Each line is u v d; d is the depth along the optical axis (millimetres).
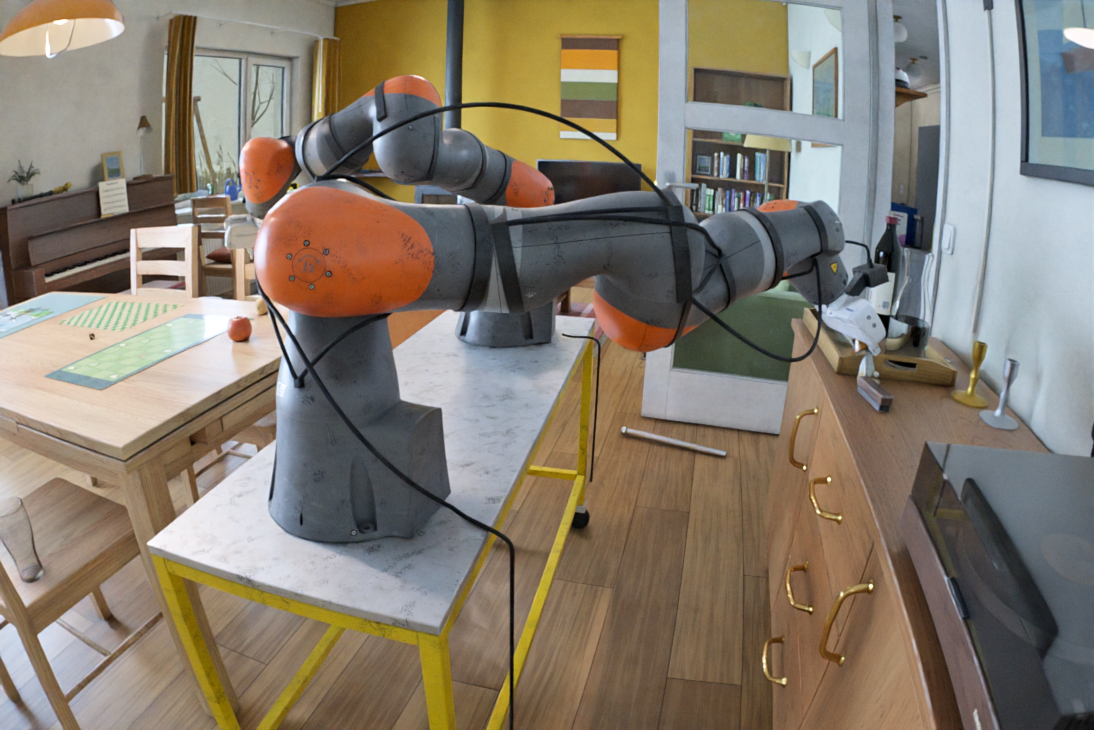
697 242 782
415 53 5557
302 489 797
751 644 1524
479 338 1596
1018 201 1005
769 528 1626
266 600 720
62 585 956
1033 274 952
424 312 2973
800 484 1289
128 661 1318
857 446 886
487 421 1177
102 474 1040
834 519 905
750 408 2757
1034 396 932
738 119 2383
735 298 910
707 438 2734
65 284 2710
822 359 1282
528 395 1299
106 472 1033
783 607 1222
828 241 971
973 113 1201
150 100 3639
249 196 1359
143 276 3594
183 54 3509
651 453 2601
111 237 3148
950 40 1273
